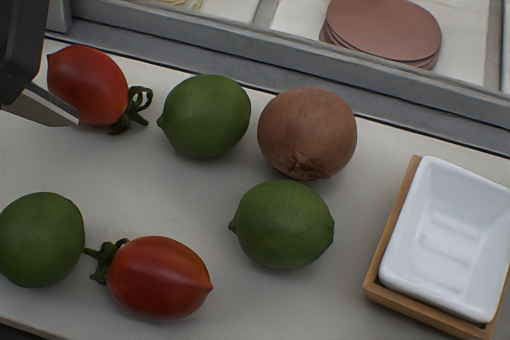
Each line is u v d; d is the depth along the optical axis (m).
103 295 0.526
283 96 0.554
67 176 0.576
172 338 0.513
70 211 0.505
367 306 0.539
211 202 0.575
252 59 0.657
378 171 0.605
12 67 0.329
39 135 0.595
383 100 0.646
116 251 0.503
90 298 0.523
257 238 0.510
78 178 0.576
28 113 0.384
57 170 0.578
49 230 0.486
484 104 0.621
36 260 0.483
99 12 0.651
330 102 0.544
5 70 0.327
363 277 0.552
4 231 0.485
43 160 0.582
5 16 0.323
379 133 0.626
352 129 0.551
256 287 0.540
